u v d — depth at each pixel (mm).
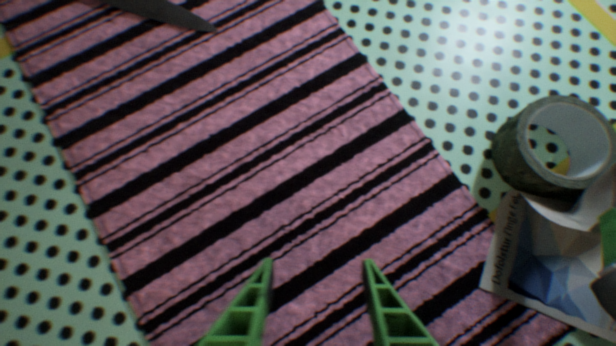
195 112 394
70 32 424
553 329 332
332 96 400
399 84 408
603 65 415
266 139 385
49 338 335
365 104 397
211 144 384
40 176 379
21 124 395
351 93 401
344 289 342
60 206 369
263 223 360
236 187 370
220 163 378
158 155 380
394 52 420
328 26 426
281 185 371
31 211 368
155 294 341
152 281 344
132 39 421
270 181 372
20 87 408
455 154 385
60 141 385
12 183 376
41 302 343
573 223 294
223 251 352
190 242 355
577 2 439
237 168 376
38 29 425
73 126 390
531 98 403
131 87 403
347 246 353
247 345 125
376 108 395
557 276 345
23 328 337
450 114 398
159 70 409
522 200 366
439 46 422
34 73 408
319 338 330
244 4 435
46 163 383
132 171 376
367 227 359
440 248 352
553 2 439
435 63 416
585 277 341
